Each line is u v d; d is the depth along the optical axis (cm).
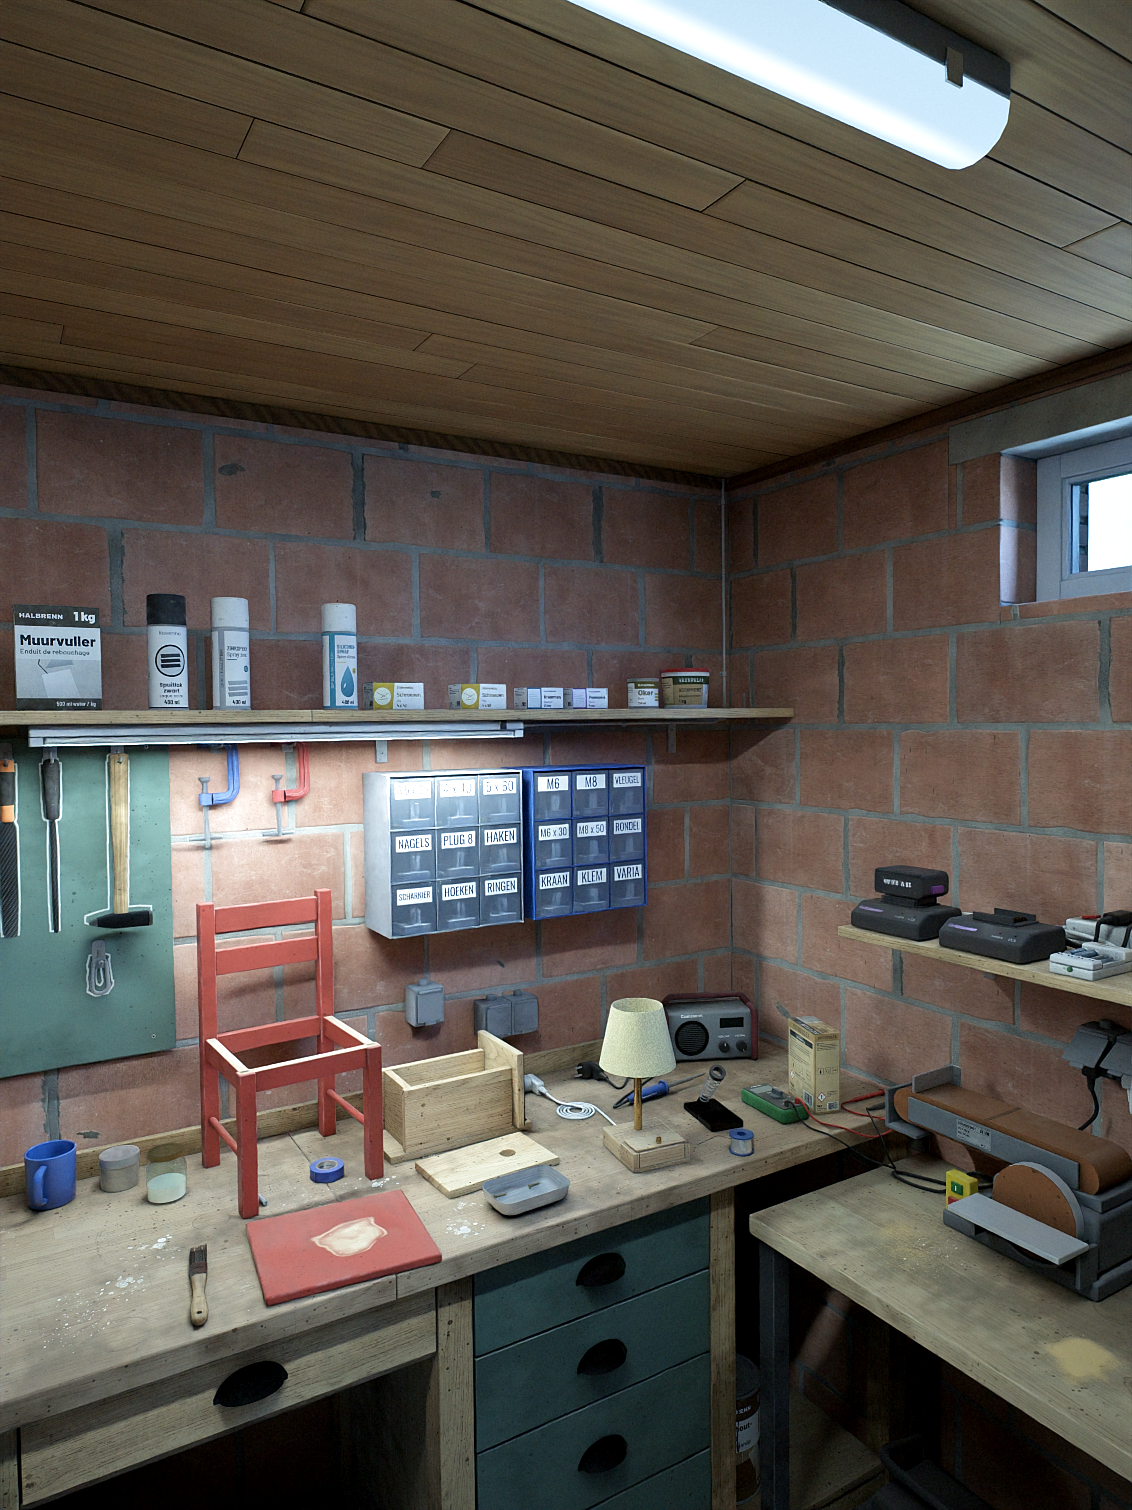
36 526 173.6
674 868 250.1
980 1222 159.9
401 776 194.5
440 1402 153.6
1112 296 147.3
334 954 203.8
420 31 89.3
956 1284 159.0
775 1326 180.5
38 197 116.4
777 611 242.4
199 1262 147.8
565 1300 165.4
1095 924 168.6
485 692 196.7
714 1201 182.2
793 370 177.3
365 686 188.8
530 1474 162.5
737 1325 254.8
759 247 130.8
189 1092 189.3
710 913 256.6
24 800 171.7
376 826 199.3
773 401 194.1
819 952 233.2
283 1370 140.2
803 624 234.7
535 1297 162.3
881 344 165.3
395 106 100.1
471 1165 178.7
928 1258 166.7
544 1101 212.2
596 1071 223.7
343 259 132.8
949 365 175.6
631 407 197.0
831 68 84.1
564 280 140.0
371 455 205.8
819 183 115.4
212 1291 142.4
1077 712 176.8
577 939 235.1
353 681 183.1
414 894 196.6
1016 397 183.9
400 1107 187.3
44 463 174.1
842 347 166.5
